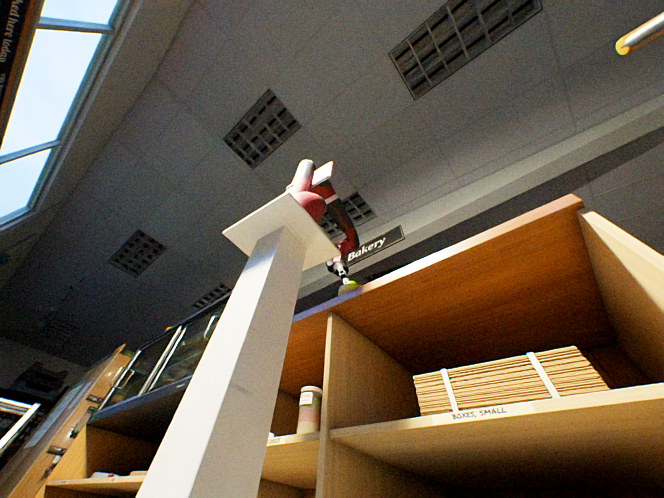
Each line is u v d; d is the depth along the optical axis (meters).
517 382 0.484
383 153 3.422
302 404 0.825
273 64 2.917
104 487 1.258
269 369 0.424
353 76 2.864
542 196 3.456
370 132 3.259
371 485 0.618
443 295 0.772
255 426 0.359
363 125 3.214
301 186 0.928
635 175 3.076
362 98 3.004
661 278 0.417
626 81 2.501
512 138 3.025
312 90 3.035
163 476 0.300
